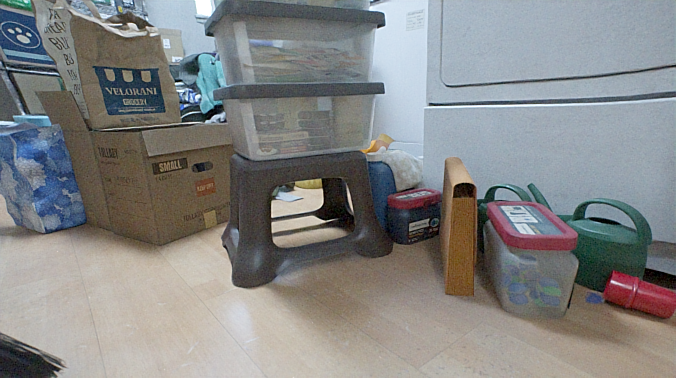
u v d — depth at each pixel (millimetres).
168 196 1185
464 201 761
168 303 838
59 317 811
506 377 579
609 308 752
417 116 1650
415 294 828
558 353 628
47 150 1329
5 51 2322
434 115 1177
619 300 736
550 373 585
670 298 706
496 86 1015
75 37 1186
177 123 1464
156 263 1055
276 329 724
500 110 1007
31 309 856
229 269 994
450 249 793
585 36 837
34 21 2365
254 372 612
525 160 981
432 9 1124
